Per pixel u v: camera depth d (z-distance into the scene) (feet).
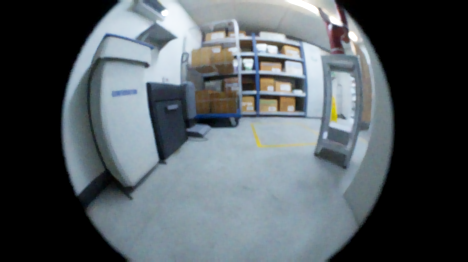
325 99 1.543
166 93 2.206
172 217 0.859
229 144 3.061
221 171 1.885
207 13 3.647
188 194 1.307
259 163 2.051
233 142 3.187
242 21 4.707
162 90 2.043
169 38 2.197
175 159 2.279
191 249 0.474
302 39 5.332
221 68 4.793
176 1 1.745
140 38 1.423
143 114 1.451
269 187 1.382
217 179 1.669
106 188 0.751
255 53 5.602
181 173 1.793
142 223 0.586
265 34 5.179
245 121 5.889
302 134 3.386
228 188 1.457
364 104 2.086
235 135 3.774
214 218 0.937
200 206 1.111
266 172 1.747
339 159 1.470
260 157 2.270
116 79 0.762
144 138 1.483
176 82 3.897
